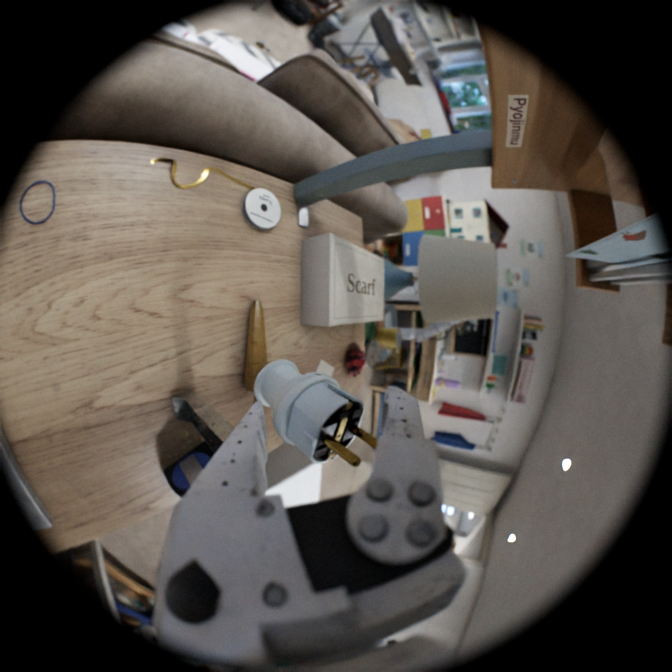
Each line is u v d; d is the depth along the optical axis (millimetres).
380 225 578
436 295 457
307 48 822
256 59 311
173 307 184
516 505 1309
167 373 184
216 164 183
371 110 257
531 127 62
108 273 123
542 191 1132
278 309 302
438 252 436
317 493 1095
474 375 2055
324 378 101
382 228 605
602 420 532
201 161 168
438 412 2286
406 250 1866
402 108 1643
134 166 111
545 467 1081
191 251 190
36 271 61
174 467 176
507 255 1597
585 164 58
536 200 1214
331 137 291
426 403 2484
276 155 234
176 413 191
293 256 311
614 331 529
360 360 477
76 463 90
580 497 464
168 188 150
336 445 79
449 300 448
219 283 224
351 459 72
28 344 61
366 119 275
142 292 155
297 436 88
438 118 1506
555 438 1088
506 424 1841
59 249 77
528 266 1476
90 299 112
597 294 708
